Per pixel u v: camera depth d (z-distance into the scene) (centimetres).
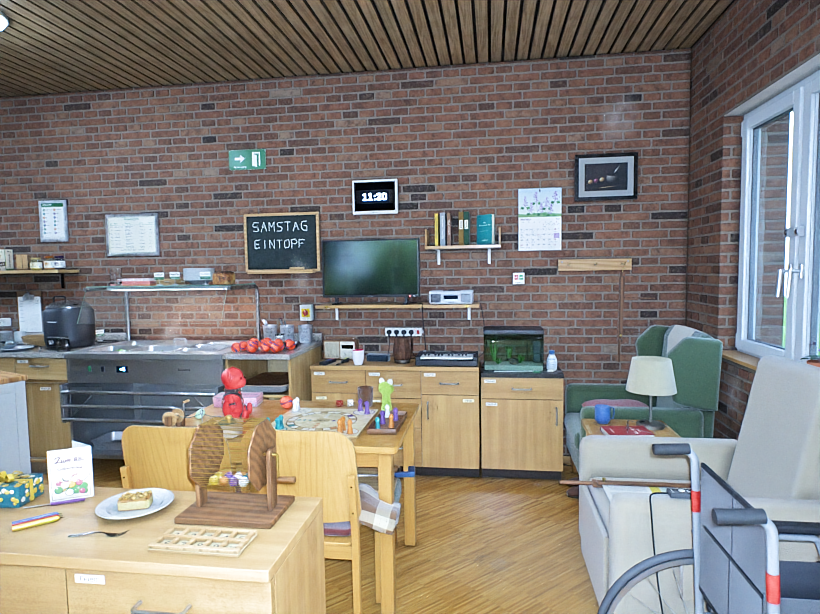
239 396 256.9
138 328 444.0
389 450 214.3
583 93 380.2
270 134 415.2
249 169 419.4
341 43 351.7
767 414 220.9
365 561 269.4
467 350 405.7
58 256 430.6
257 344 370.5
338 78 404.5
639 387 281.8
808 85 248.2
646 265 383.0
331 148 409.2
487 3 307.8
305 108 409.9
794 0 243.3
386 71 399.0
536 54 375.0
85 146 438.8
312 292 419.9
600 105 379.4
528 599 236.4
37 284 454.0
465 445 368.8
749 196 310.1
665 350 356.9
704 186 347.8
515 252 395.2
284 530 134.3
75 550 126.2
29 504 152.0
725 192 321.2
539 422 361.6
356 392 377.2
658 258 381.5
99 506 146.0
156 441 197.1
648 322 385.7
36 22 315.6
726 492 136.4
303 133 411.5
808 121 248.4
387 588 221.4
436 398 369.3
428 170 399.8
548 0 299.4
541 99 385.0
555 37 347.8
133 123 431.3
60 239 446.5
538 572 257.2
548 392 359.2
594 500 235.3
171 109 425.3
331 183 411.3
